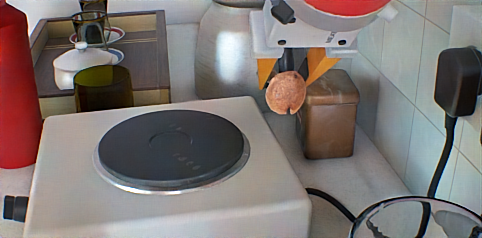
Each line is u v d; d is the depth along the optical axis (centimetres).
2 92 65.0
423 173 60.7
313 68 47.5
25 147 69.1
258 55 41.9
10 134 67.5
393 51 65.8
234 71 80.6
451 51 40.3
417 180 62.3
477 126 41.5
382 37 68.6
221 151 58.5
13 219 54.4
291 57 73.6
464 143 51.6
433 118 57.5
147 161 56.8
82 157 59.7
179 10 121.7
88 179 55.9
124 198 53.0
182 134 62.2
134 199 52.8
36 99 69.5
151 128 63.1
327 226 59.3
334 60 44.9
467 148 51.1
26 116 67.9
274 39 39.7
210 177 55.2
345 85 69.3
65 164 58.4
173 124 63.9
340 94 67.4
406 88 63.3
